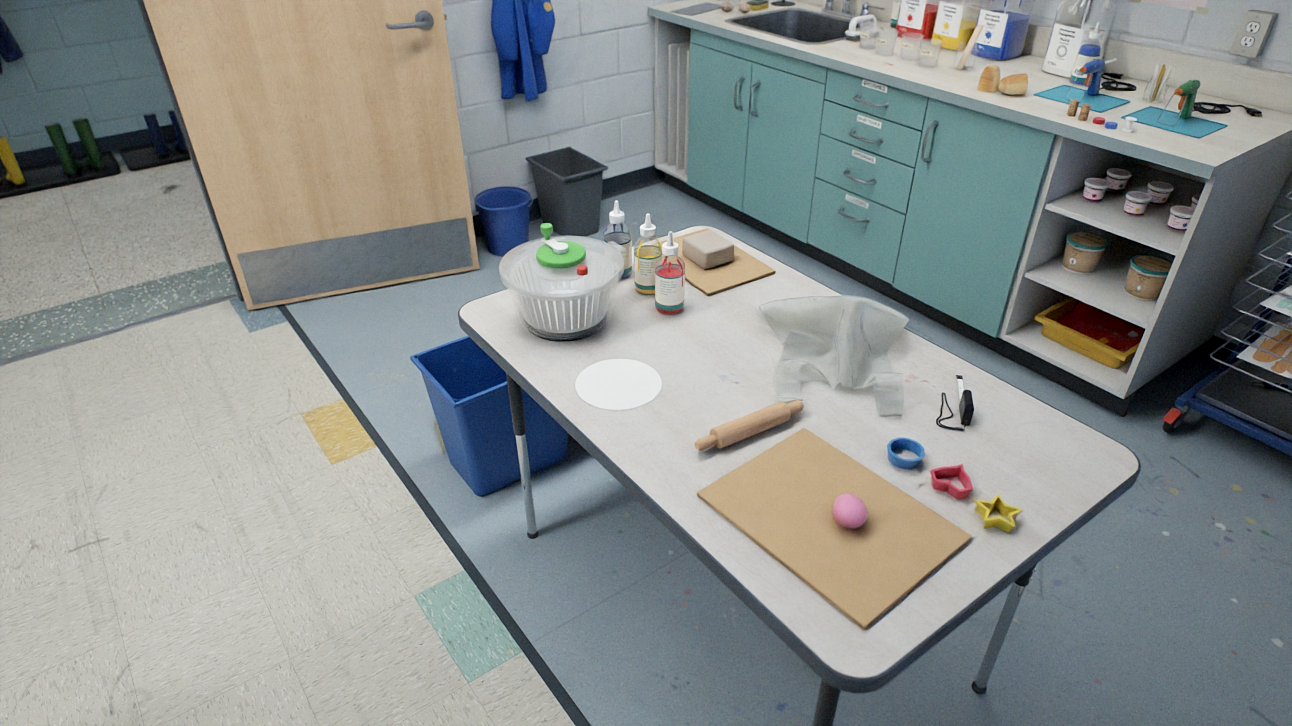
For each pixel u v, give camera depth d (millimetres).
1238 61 2471
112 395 2725
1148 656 1878
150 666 1872
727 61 3386
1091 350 2641
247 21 2639
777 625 1126
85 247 3628
